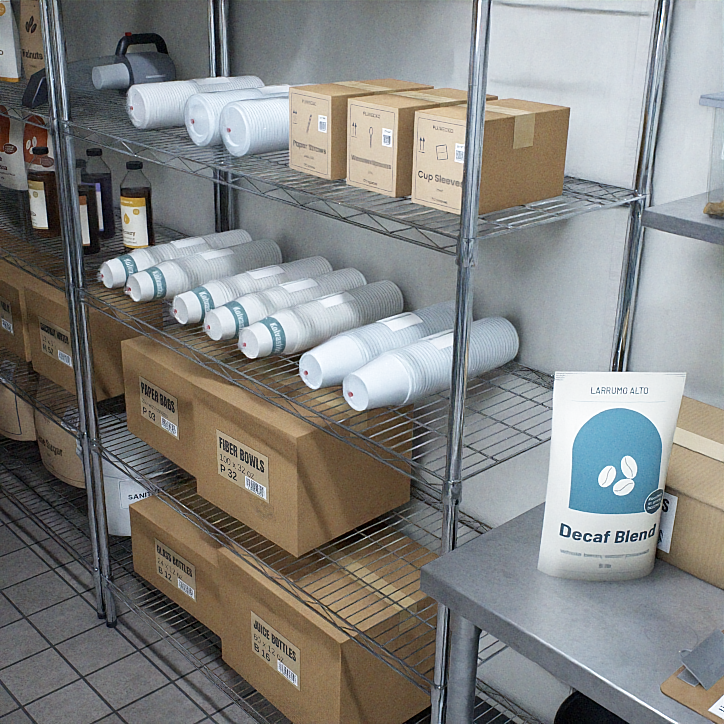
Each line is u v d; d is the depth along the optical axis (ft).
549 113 5.091
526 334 6.415
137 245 8.305
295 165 5.797
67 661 8.426
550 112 5.094
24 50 8.533
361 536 7.509
